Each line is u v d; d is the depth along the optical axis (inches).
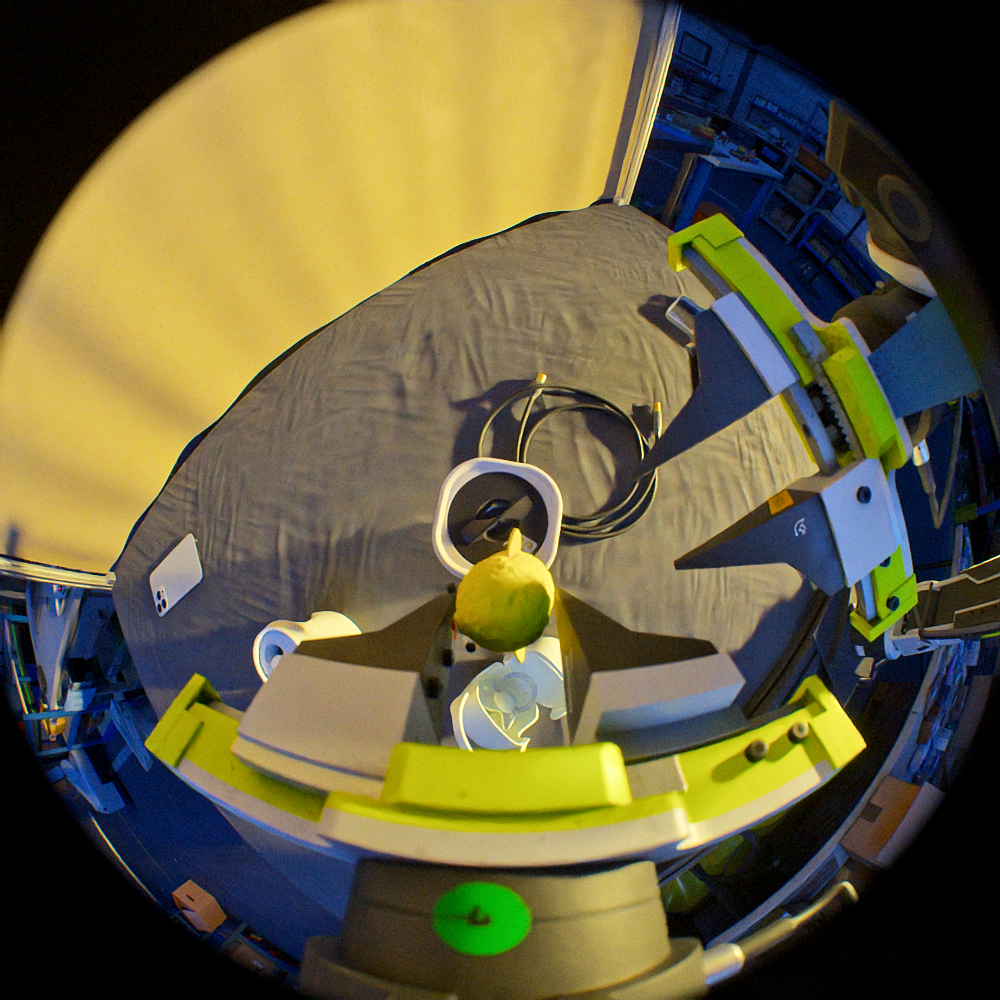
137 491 11.57
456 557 8.03
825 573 2.97
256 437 13.98
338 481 13.49
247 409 14.36
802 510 3.14
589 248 17.17
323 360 14.94
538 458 13.78
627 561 12.87
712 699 2.30
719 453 14.01
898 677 33.90
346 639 3.20
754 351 3.17
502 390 14.47
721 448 14.07
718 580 12.68
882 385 1.99
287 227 8.93
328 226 10.33
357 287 14.80
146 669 10.69
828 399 2.91
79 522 8.01
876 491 2.45
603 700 2.36
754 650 11.89
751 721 2.30
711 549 4.09
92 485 8.14
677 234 3.61
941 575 39.43
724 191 75.34
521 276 16.27
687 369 15.04
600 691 2.46
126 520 11.94
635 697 2.35
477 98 7.31
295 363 14.95
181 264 6.50
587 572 12.78
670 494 13.51
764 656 11.79
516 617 3.81
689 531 13.16
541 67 5.99
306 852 8.83
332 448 13.82
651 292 16.33
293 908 21.79
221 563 12.53
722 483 13.67
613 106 9.55
